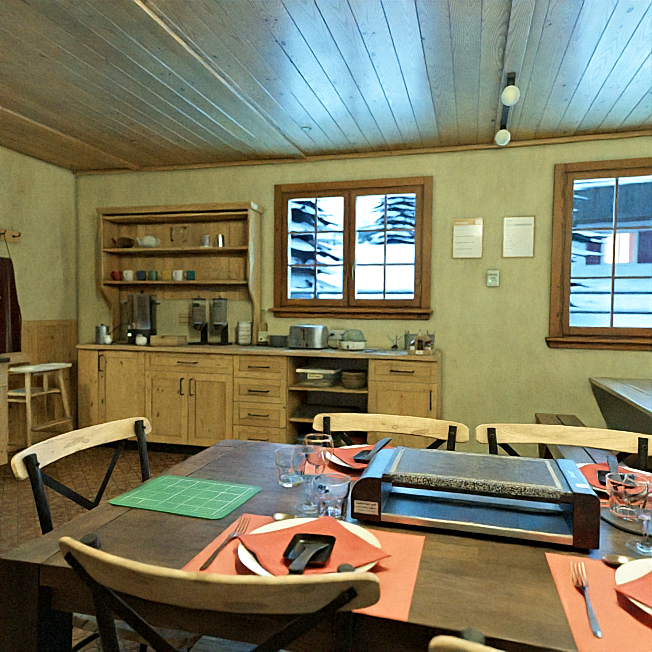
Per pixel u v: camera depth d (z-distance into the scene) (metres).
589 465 1.502
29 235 4.648
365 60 2.774
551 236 4.056
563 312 4.017
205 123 3.740
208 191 4.801
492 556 1.002
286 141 4.039
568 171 3.985
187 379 4.330
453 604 0.840
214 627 0.912
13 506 3.295
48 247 4.850
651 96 3.249
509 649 0.757
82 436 1.596
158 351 4.393
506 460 1.227
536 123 3.691
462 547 1.037
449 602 0.845
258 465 1.551
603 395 3.997
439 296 4.289
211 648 1.214
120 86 3.151
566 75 2.952
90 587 0.835
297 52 2.696
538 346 4.104
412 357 3.815
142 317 4.634
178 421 4.373
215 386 4.274
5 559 0.987
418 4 2.275
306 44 2.615
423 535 1.088
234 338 4.780
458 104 3.352
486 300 4.194
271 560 0.942
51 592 1.000
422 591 0.875
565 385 4.063
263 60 2.786
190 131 3.915
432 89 3.128
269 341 4.511
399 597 0.856
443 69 2.872
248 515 1.179
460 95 3.214
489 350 4.200
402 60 2.772
